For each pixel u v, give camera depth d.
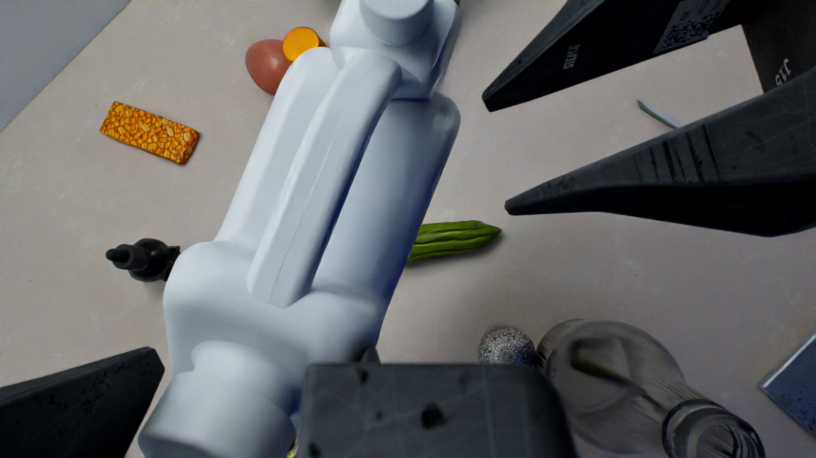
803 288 0.458
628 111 0.511
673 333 0.470
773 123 0.089
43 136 0.628
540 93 0.166
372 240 0.173
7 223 0.615
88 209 0.599
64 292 0.586
